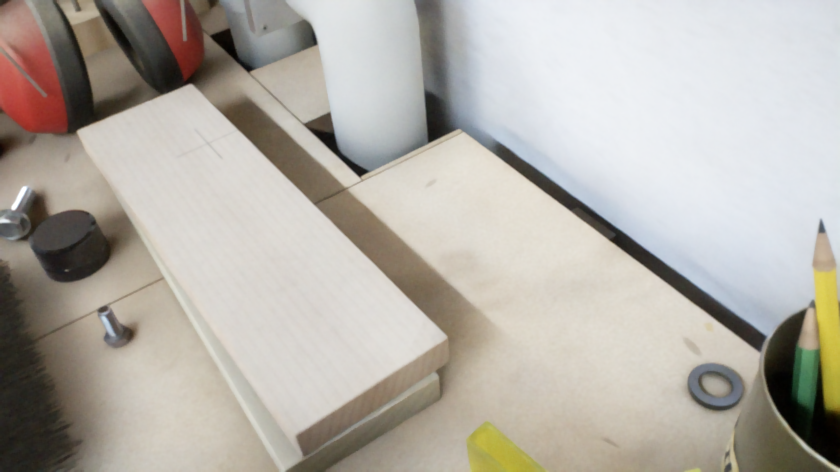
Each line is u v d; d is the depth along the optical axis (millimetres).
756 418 256
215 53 649
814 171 360
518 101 541
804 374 264
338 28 471
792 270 399
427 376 369
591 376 384
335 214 488
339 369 352
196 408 388
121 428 383
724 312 458
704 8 371
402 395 362
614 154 478
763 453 254
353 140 528
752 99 371
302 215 432
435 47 604
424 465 355
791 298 408
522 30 500
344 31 471
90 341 426
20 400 373
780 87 355
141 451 372
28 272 470
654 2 395
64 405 395
